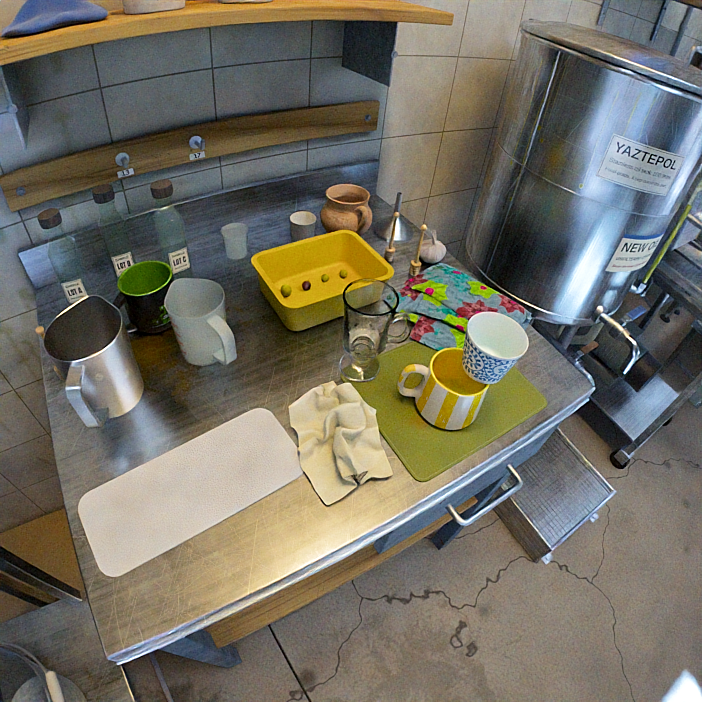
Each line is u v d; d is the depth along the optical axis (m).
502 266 0.993
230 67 0.698
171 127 0.724
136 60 0.608
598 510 1.428
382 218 0.990
